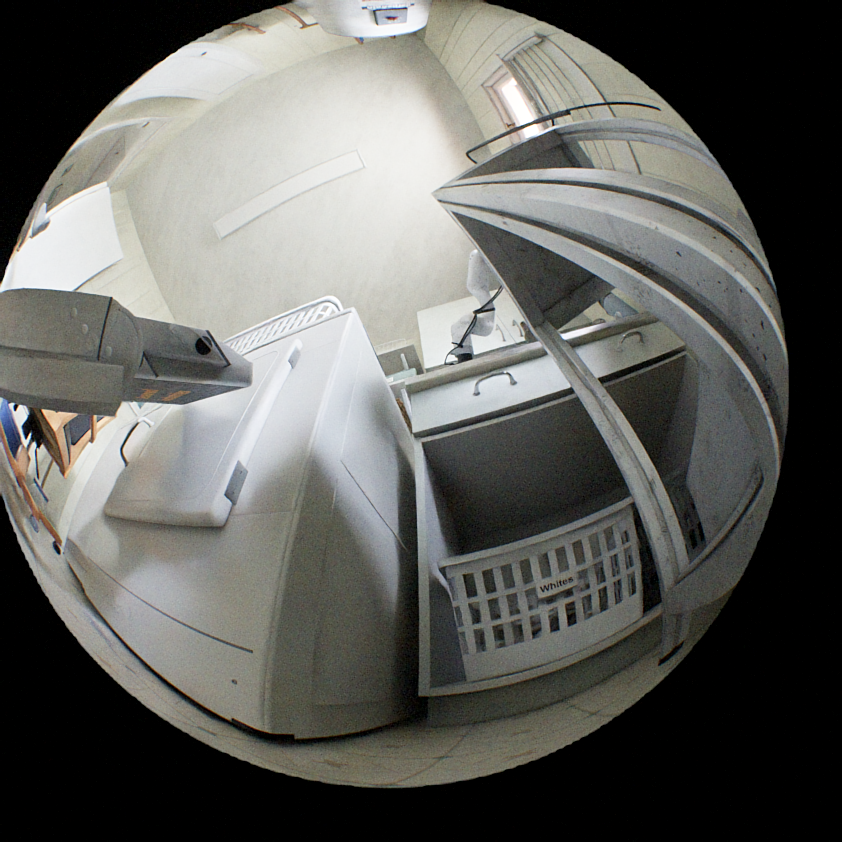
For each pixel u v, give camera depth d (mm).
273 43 548
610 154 521
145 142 987
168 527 348
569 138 329
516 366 820
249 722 85
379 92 1344
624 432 323
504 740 78
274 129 1500
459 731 173
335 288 2291
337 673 232
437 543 620
